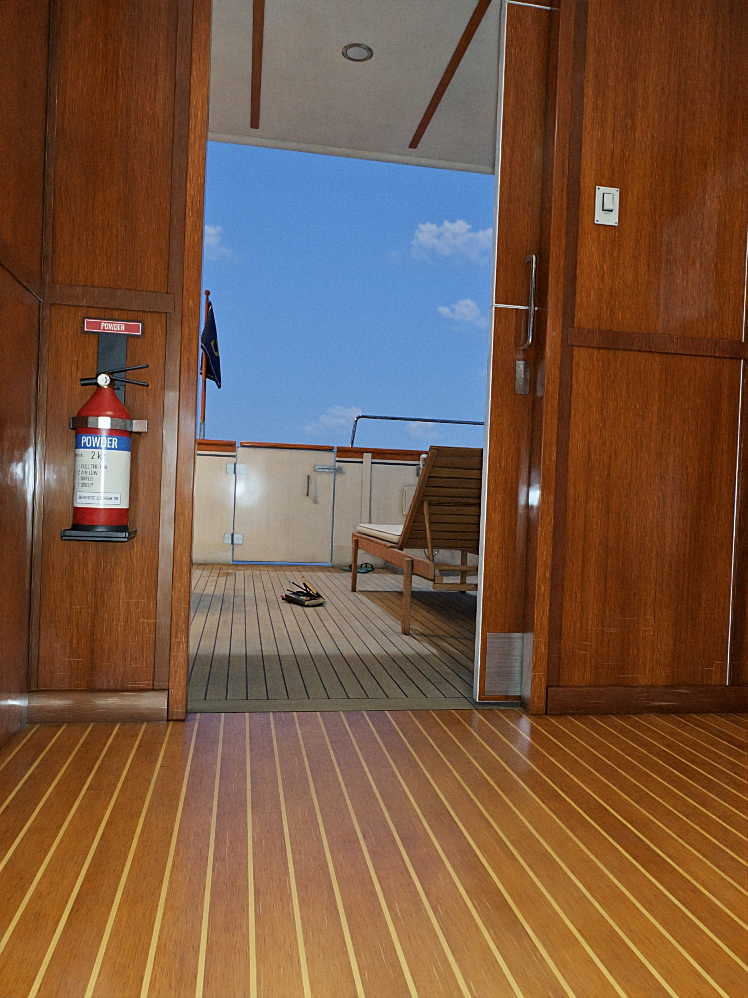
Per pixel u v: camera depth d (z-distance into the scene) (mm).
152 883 1007
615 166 1888
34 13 1517
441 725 1758
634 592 1921
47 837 1126
